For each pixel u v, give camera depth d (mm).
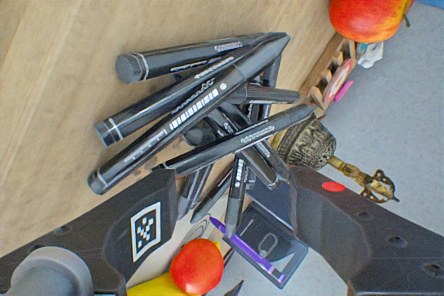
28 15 111
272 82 230
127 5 115
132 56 123
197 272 292
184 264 297
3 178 115
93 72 120
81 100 123
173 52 137
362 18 240
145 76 128
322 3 260
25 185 125
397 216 96
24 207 131
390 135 490
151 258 273
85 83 120
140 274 274
